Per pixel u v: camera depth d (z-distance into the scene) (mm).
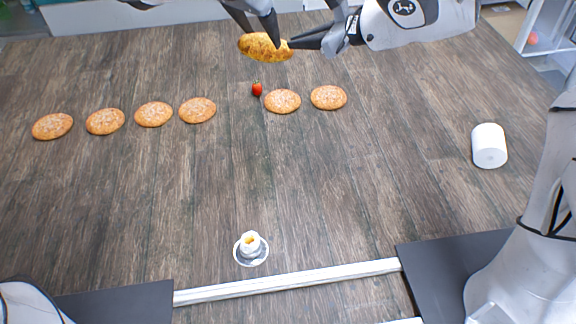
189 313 705
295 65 1226
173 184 913
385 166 927
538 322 550
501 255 582
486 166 906
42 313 464
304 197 873
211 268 764
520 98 1078
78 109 1116
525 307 554
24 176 947
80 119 1085
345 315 693
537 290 526
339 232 809
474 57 1220
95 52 1321
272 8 737
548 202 456
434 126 1014
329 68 1208
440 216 826
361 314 693
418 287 695
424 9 561
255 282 719
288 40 1328
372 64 1214
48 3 1479
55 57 1309
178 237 815
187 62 1259
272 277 725
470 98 1086
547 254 488
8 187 925
